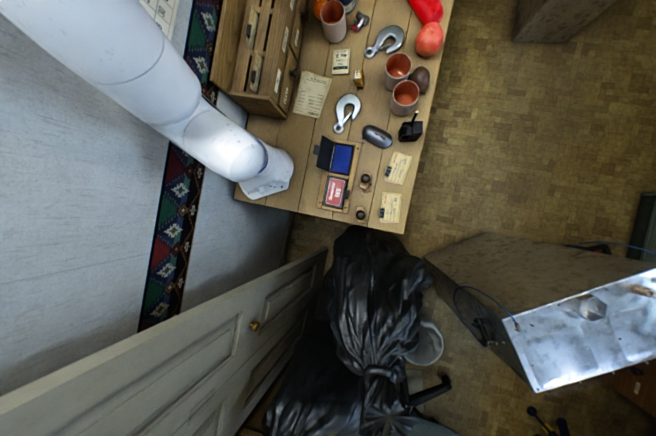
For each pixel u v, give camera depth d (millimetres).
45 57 305
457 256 1191
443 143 1413
